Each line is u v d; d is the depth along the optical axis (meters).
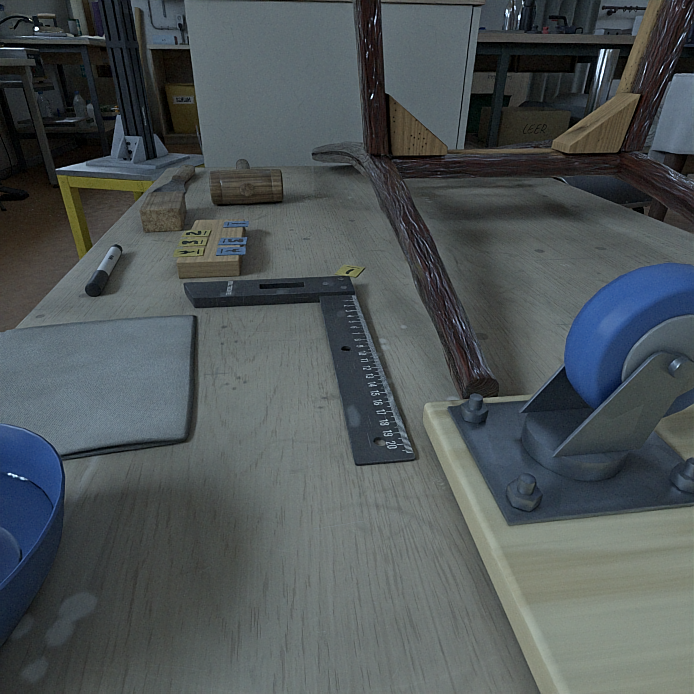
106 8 1.315
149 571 0.211
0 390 0.318
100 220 2.655
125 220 0.683
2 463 0.222
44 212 2.789
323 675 0.176
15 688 0.171
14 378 0.330
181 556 0.218
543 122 3.179
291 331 0.402
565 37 2.746
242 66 1.008
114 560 0.216
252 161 1.101
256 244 0.596
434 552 0.220
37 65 3.252
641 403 0.214
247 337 0.393
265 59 1.007
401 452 0.274
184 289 0.461
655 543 0.200
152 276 0.504
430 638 0.187
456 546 0.223
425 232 0.433
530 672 0.177
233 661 0.180
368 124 0.559
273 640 0.186
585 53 2.884
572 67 3.743
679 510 0.216
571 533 0.204
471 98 3.805
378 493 0.251
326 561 0.216
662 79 0.574
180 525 0.232
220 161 1.093
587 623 0.171
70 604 0.198
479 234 0.638
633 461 0.238
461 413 0.268
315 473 0.262
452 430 0.262
